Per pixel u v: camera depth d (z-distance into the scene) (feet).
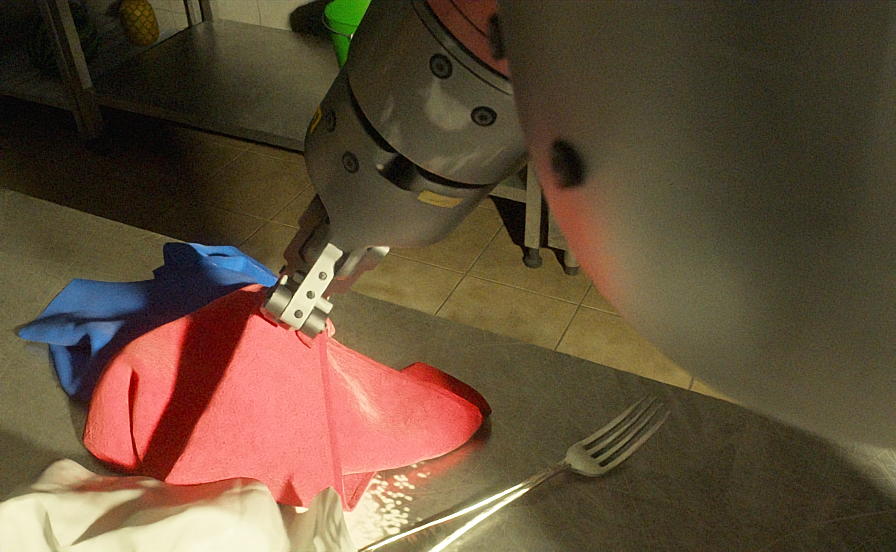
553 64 0.300
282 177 8.221
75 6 9.529
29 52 8.622
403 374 1.622
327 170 1.044
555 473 1.473
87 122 8.428
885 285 0.251
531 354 1.763
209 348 1.648
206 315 1.668
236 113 7.731
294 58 8.726
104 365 1.644
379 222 1.053
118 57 9.347
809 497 1.457
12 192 2.333
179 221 7.628
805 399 0.323
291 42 9.076
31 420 1.641
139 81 8.342
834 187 0.237
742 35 0.226
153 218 7.680
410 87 0.885
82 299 1.936
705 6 0.229
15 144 8.876
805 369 0.302
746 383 0.341
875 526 1.407
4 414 1.655
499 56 0.377
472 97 0.859
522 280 6.826
